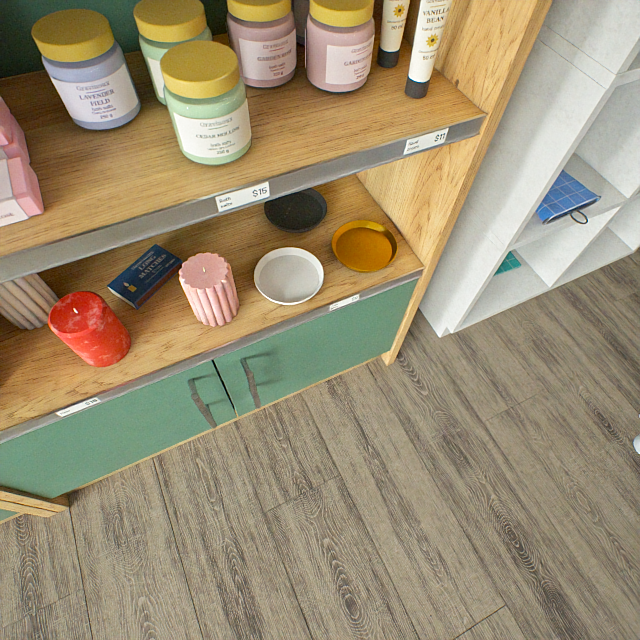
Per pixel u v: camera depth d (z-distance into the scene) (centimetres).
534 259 114.8
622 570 89.0
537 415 105.6
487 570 88.1
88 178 42.0
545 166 64.3
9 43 48.9
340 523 91.7
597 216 93.5
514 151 68.5
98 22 40.2
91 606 82.7
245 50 46.4
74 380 62.0
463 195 60.5
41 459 69.5
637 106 78.3
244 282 71.8
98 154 43.8
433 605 84.7
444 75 53.5
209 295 59.8
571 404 107.4
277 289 70.9
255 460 97.8
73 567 85.9
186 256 74.2
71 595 83.5
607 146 86.0
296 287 71.2
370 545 89.7
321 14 43.8
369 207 81.8
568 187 83.7
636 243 119.8
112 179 42.1
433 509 93.8
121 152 44.1
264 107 48.8
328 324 76.7
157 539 89.0
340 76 48.1
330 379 108.6
